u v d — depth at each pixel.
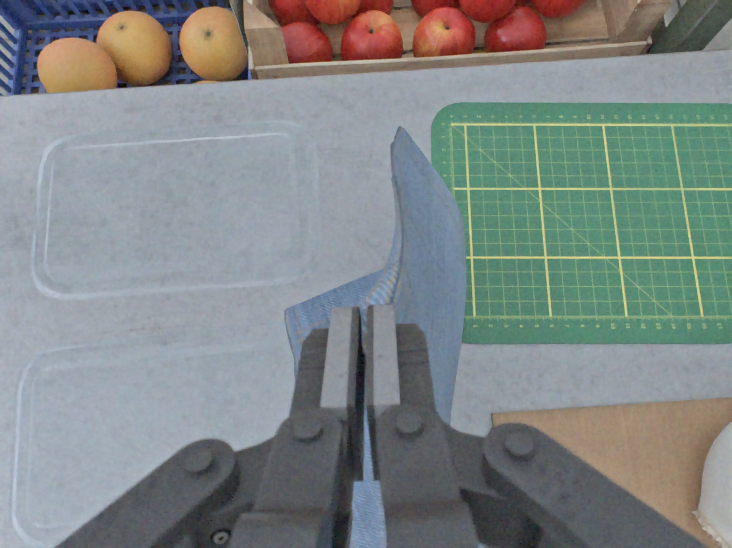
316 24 0.592
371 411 0.104
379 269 0.364
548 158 0.383
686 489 0.325
